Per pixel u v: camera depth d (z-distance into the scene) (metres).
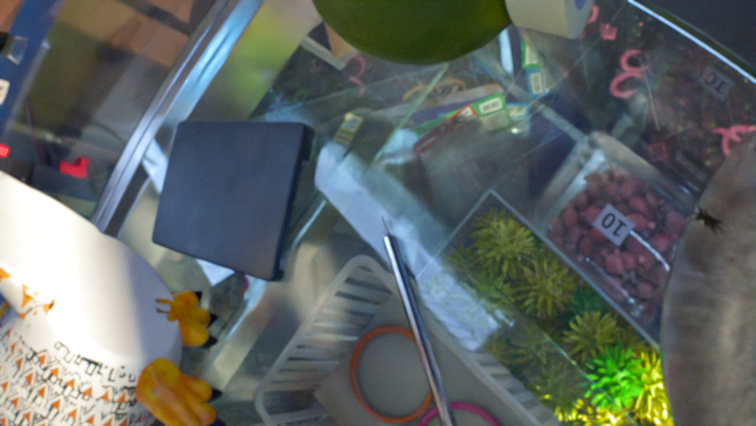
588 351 0.390
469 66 1.308
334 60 1.478
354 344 0.366
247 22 0.282
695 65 1.008
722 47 0.152
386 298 0.357
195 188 0.255
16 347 0.169
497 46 1.277
